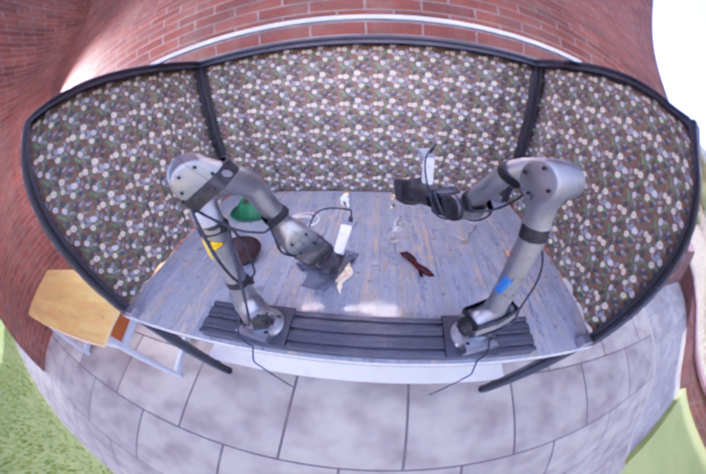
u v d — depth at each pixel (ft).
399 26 2.120
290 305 2.192
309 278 2.459
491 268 2.485
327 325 1.877
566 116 1.949
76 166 1.311
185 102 2.613
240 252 2.838
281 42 2.229
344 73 2.698
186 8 1.553
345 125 3.292
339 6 1.923
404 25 2.097
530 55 2.010
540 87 2.208
